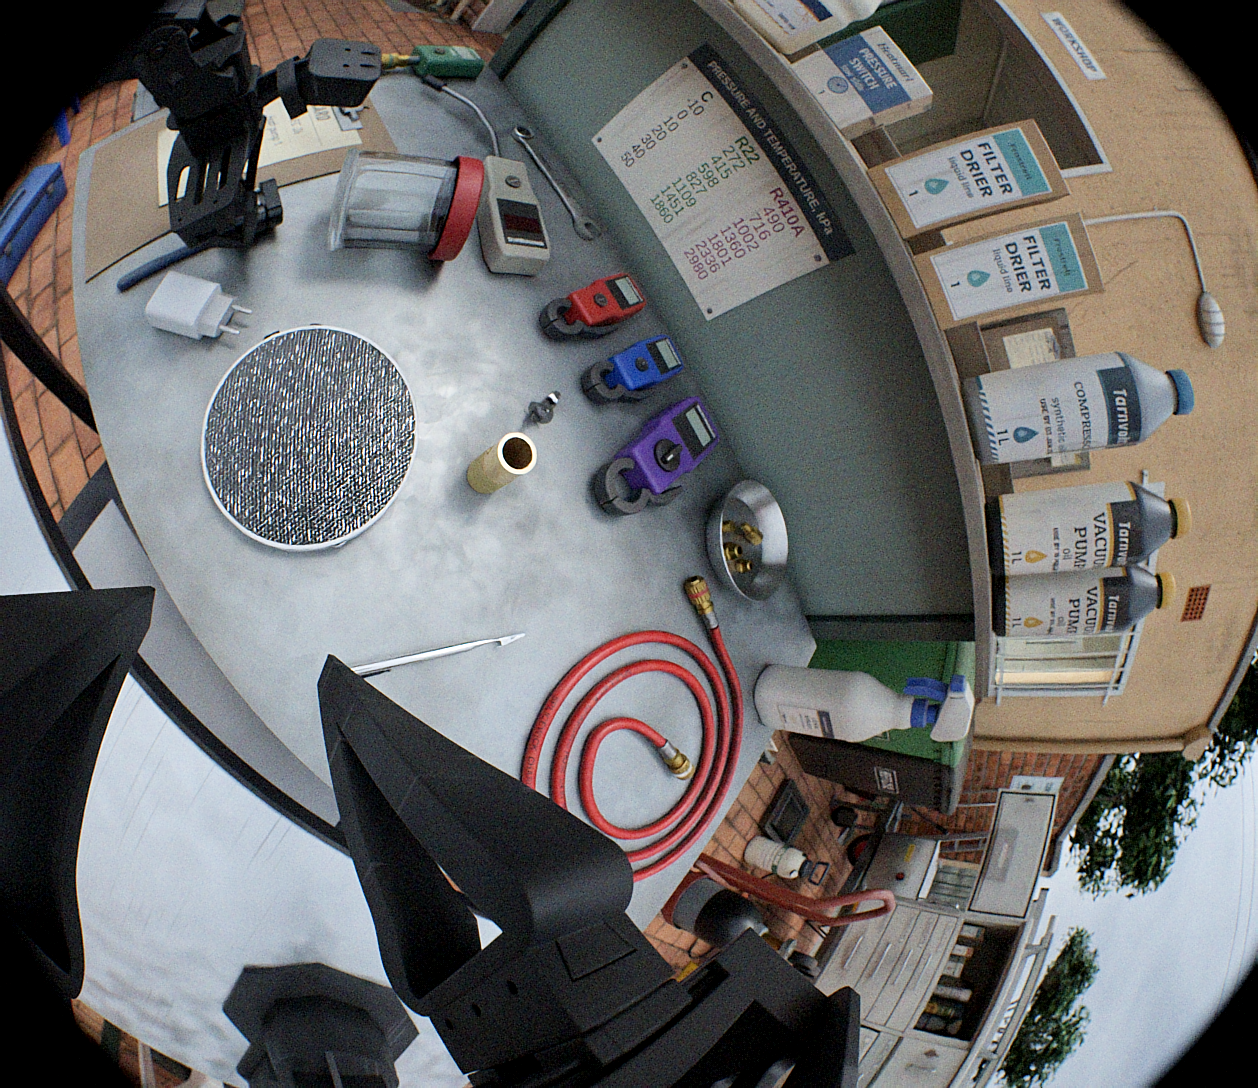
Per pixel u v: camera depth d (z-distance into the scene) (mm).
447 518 295
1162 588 210
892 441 416
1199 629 761
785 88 169
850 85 154
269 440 197
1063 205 554
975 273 208
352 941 209
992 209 166
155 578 421
